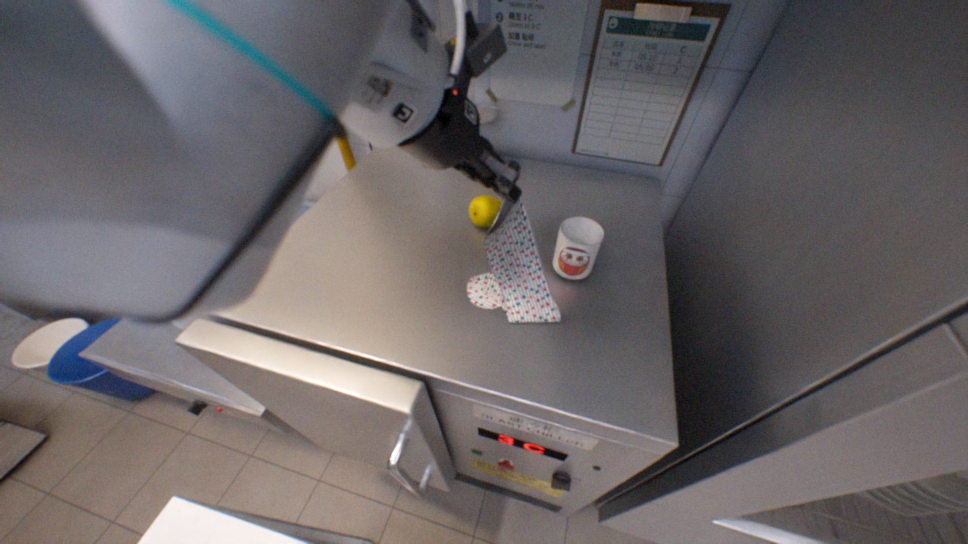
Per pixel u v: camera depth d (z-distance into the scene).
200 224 0.106
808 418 0.345
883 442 0.309
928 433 0.282
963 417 0.257
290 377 0.500
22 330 1.621
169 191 0.096
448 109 0.272
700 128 0.761
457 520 1.155
